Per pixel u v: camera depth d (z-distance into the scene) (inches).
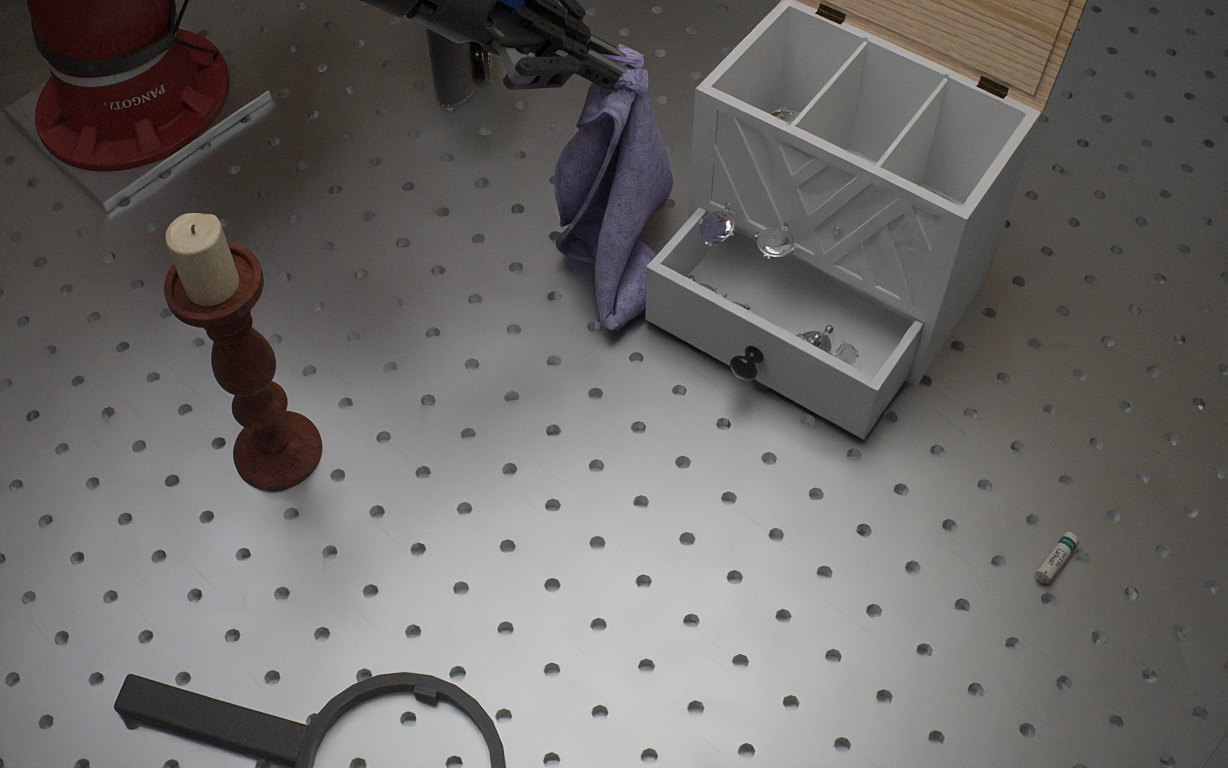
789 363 43.22
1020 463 43.67
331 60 54.74
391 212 49.86
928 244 40.14
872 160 46.52
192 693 38.48
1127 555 41.69
